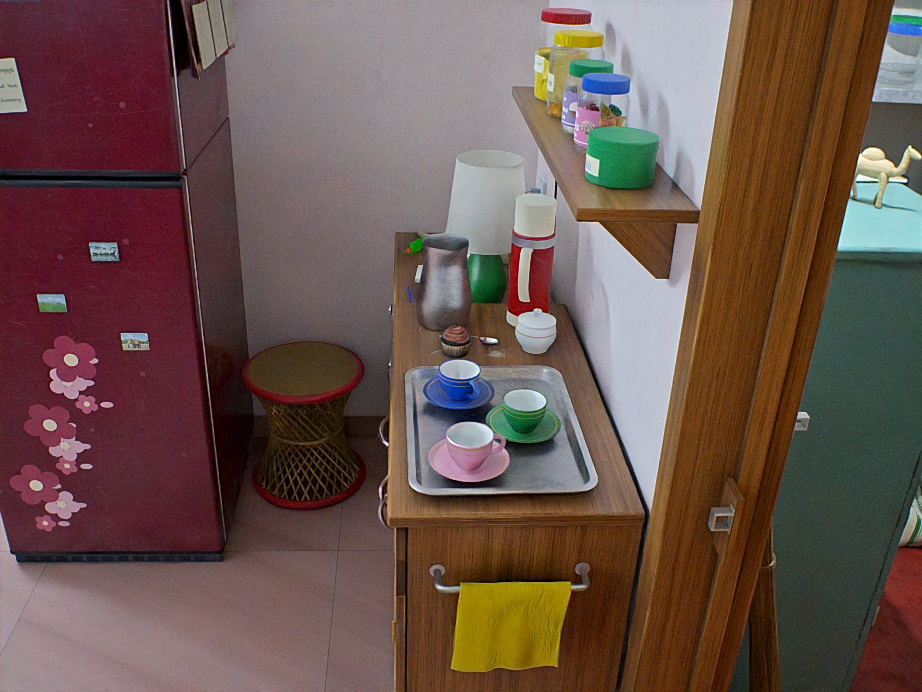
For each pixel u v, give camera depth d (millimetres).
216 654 2184
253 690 2090
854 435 1568
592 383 1786
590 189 1262
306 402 2523
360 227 2733
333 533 2610
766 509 1337
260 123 2570
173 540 2415
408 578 1464
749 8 1006
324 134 2596
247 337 2882
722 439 1273
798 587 1728
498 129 2618
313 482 2828
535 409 1623
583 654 1568
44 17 1789
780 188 1103
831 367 1500
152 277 2062
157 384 2192
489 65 2532
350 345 2917
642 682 1493
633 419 1551
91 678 2100
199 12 1936
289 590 2393
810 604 1752
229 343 2534
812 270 1158
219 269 2388
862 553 1698
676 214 1198
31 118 1880
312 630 2268
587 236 1944
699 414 1251
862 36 1023
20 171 1929
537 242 1893
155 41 1824
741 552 1357
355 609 2340
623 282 1626
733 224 1122
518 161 2129
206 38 1987
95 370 2164
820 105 1045
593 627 1539
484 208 2051
